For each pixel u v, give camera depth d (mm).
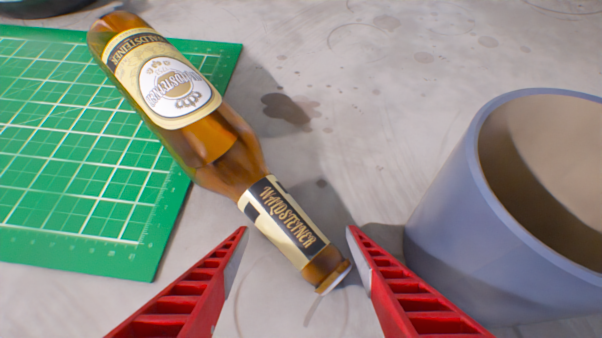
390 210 199
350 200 203
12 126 235
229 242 152
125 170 213
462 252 119
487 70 272
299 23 313
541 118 134
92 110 244
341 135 233
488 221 99
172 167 214
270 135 233
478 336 81
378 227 192
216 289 111
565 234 155
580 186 144
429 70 273
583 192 143
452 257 126
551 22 312
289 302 169
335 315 165
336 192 206
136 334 89
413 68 274
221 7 329
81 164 216
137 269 176
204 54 282
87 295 171
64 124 236
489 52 286
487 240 103
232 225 194
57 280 176
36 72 269
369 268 123
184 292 110
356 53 286
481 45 292
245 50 289
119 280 176
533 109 130
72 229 189
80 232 188
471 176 103
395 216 196
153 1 337
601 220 137
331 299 170
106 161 217
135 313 91
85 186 206
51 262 178
